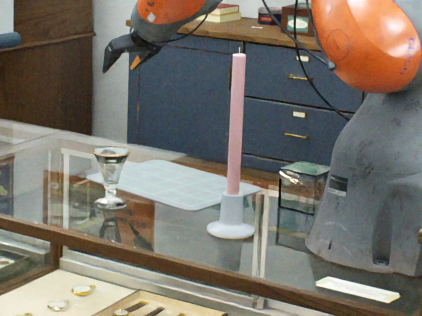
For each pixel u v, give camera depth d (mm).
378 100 1824
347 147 1785
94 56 5401
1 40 4451
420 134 1766
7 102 4817
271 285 1698
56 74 5088
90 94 5343
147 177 2232
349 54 1692
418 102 1778
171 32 2250
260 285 1708
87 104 5334
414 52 1699
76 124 5281
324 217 1819
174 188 2162
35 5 4886
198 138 4620
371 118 1802
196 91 4585
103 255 1864
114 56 2320
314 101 4298
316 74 4273
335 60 1717
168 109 4675
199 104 4588
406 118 1773
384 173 1751
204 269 1759
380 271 1750
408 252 1737
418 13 1712
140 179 2215
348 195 1780
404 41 1688
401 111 1782
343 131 1828
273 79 4377
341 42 1699
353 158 1772
